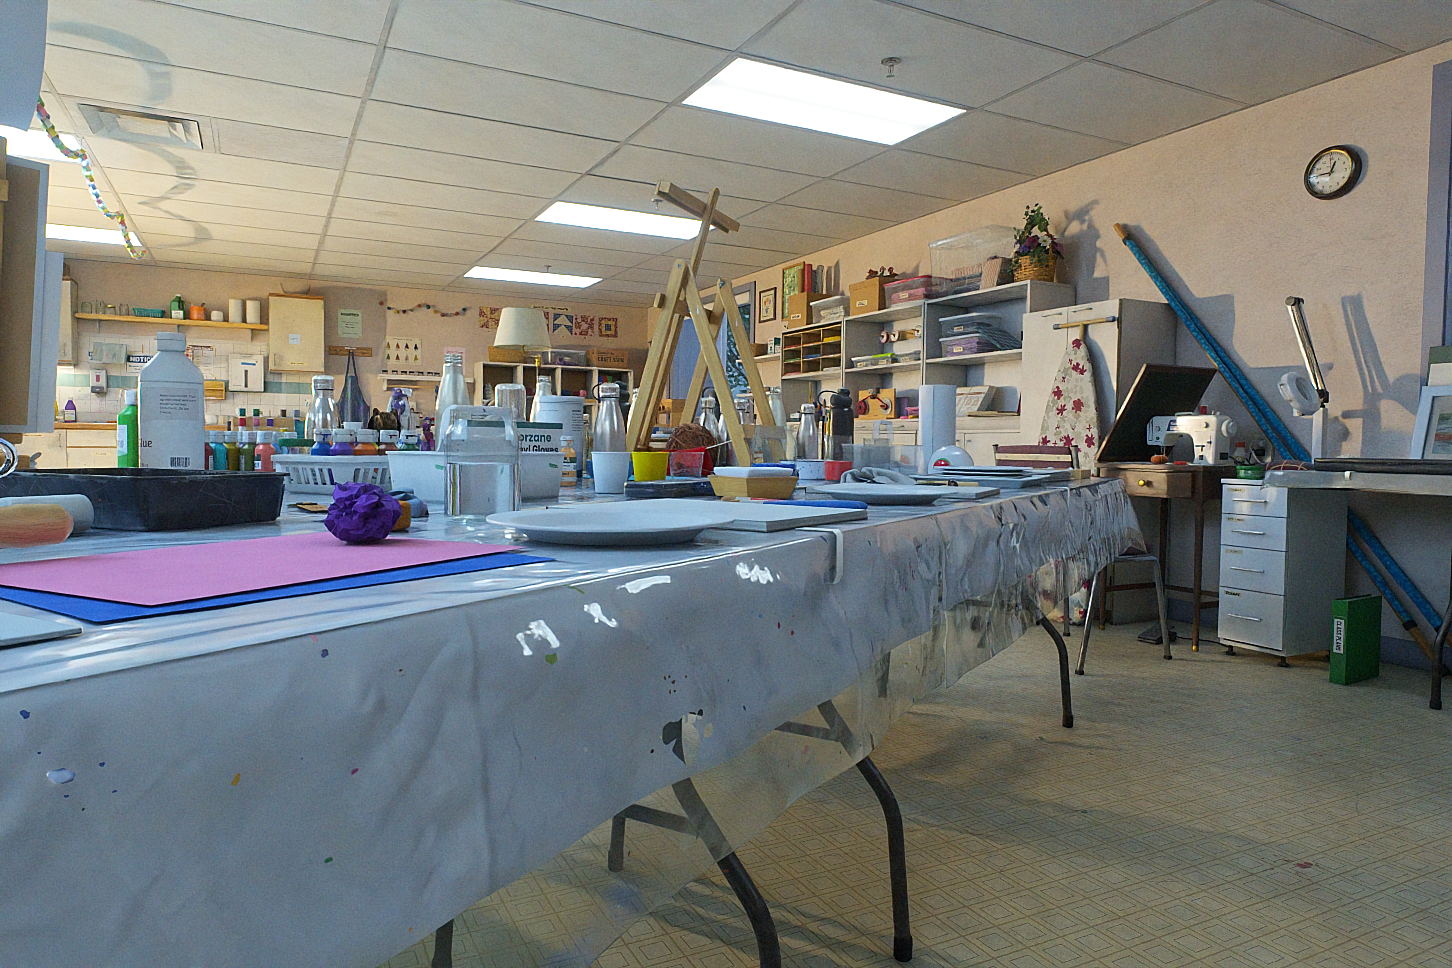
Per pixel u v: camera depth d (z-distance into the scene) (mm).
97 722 331
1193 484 3665
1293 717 2782
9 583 514
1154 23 3233
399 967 1402
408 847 442
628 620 594
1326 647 3522
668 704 632
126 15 3273
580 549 739
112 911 330
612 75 3750
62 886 317
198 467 1396
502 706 502
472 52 3547
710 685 683
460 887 465
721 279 2630
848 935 1511
